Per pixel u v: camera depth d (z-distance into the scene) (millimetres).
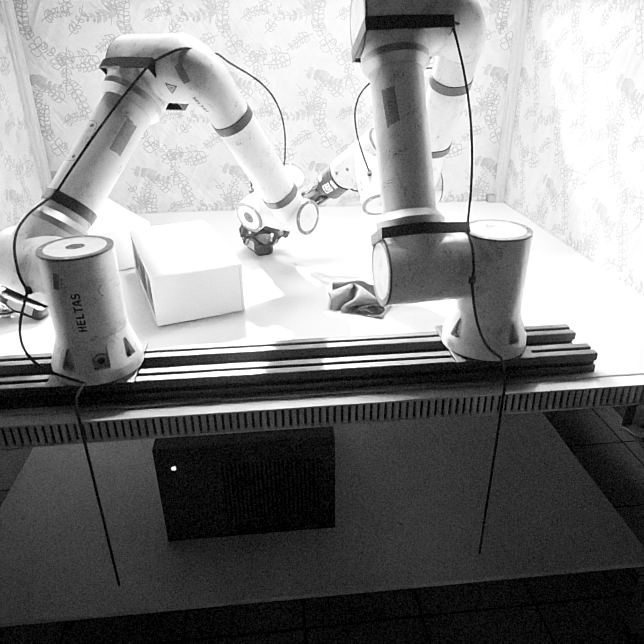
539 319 1234
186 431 959
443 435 1759
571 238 1643
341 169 1360
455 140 2015
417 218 910
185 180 1984
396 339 1074
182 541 1399
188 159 1954
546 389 995
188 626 1443
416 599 1505
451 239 932
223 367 989
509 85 1931
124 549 1378
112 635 1424
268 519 1399
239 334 1186
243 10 1776
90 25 1753
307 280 1447
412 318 1245
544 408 1009
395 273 902
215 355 1035
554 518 1452
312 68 1867
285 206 1246
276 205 1238
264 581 1293
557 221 1717
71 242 922
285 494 1368
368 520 1453
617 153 1406
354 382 996
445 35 950
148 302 1321
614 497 1829
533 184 1860
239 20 1787
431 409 986
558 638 1404
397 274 903
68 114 1856
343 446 1717
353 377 1000
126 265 1517
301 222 1279
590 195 1534
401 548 1372
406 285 912
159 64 989
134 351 975
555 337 1091
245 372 974
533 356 1000
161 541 1399
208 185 1999
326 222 1899
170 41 988
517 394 989
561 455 1669
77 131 1881
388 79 931
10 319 1262
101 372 928
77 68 1800
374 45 929
